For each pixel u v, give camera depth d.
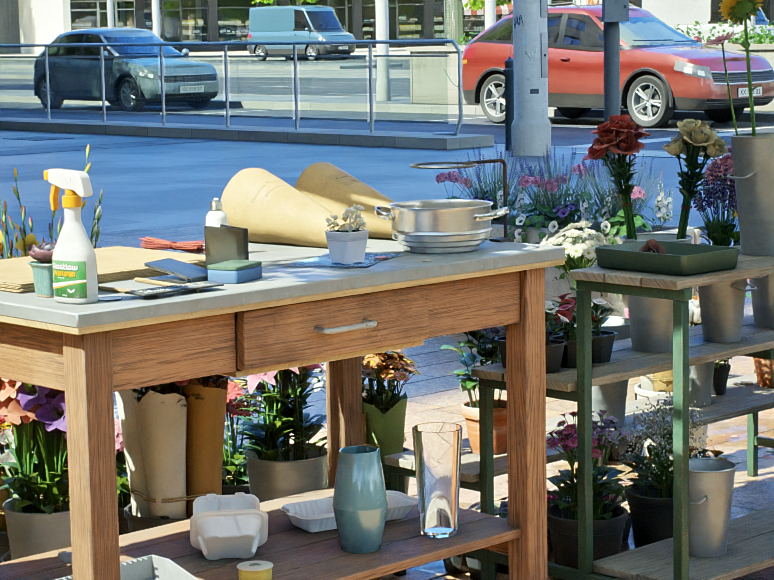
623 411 5.100
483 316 3.968
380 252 4.017
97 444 3.324
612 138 4.727
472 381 4.831
